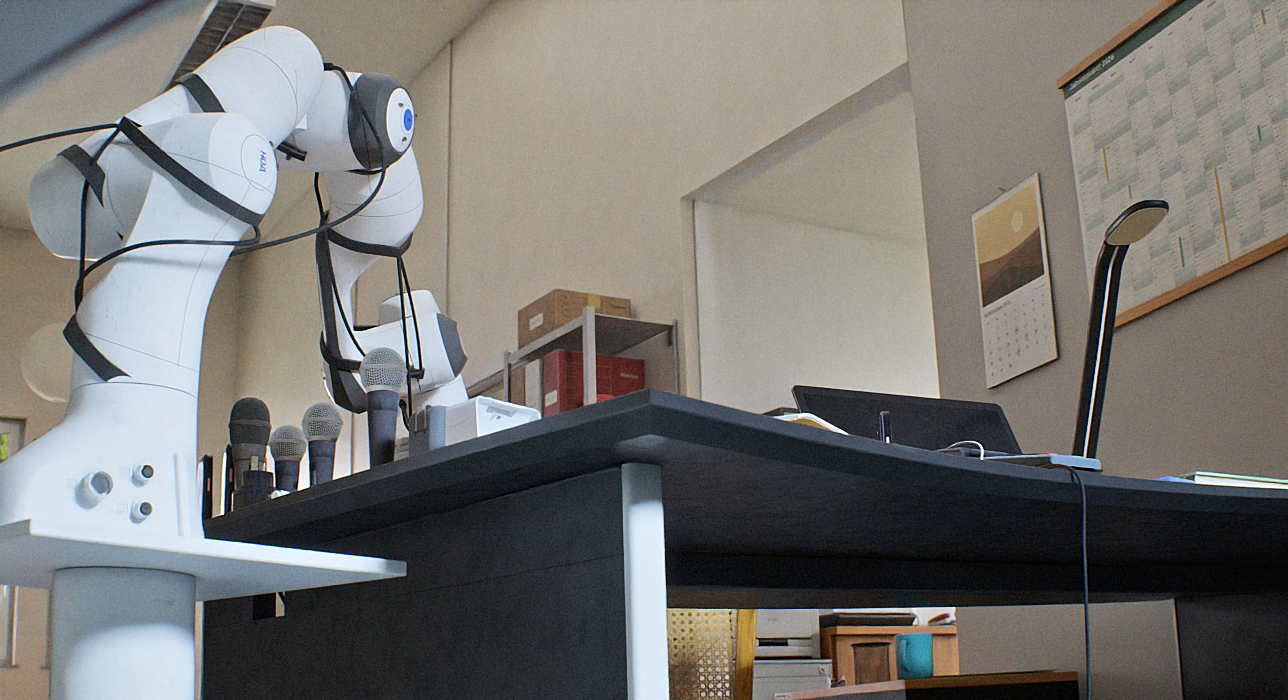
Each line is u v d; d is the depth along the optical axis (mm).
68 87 7305
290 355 8755
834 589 1727
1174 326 2852
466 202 6619
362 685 1421
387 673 1384
